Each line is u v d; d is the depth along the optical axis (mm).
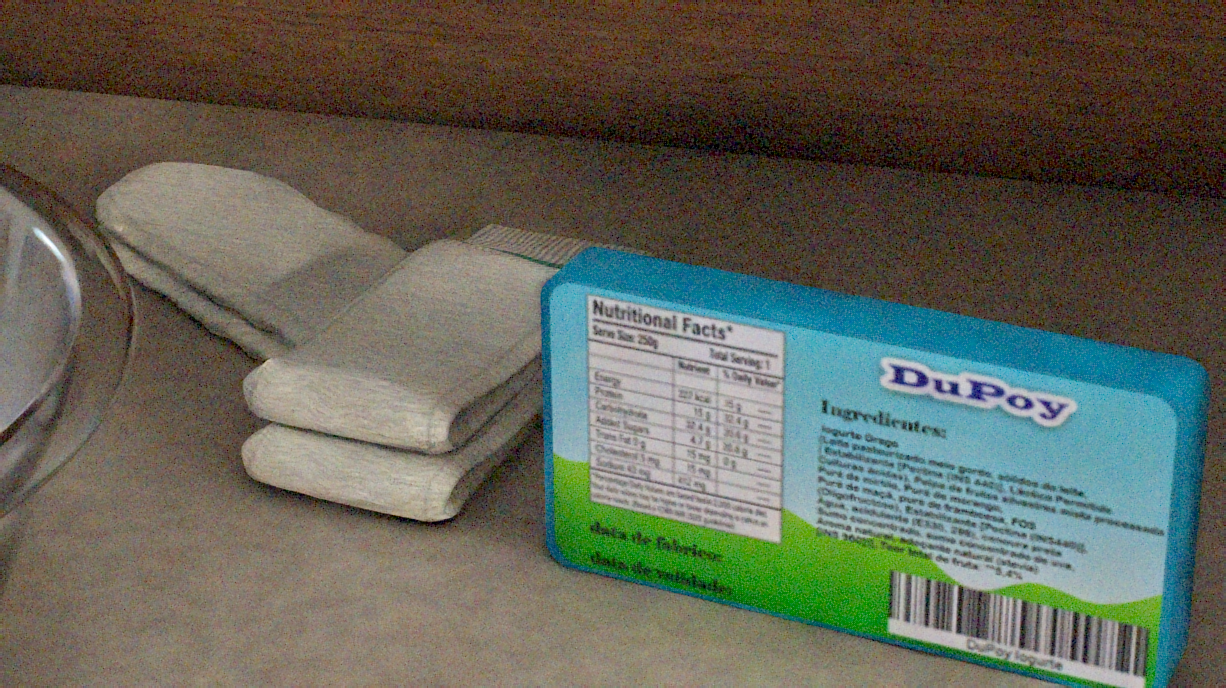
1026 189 867
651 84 897
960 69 868
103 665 630
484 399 706
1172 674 613
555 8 895
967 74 868
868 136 885
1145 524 593
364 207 860
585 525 659
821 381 614
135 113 932
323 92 930
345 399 686
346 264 792
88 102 941
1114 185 870
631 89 900
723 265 819
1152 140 861
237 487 703
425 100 921
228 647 636
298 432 697
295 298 772
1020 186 869
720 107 894
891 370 605
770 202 860
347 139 909
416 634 640
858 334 606
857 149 888
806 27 875
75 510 693
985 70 866
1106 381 584
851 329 608
